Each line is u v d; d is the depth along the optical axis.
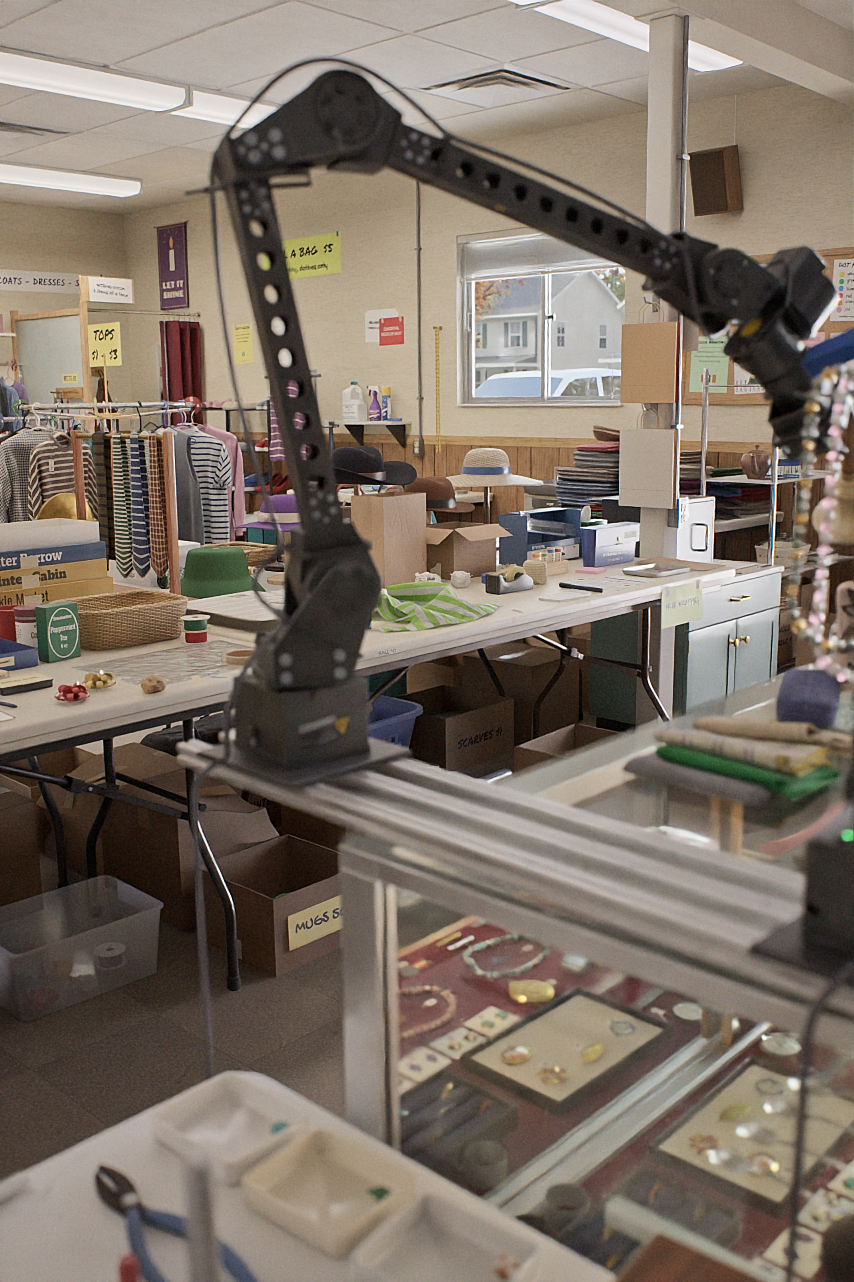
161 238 8.993
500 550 4.088
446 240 7.121
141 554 3.396
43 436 5.501
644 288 1.155
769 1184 1.175
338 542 1.046
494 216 6.851
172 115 6.062
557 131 6.472
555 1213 1.122
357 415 7.660
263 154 0.941
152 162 7.267
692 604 3.790
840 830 0.686
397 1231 0.810
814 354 1.160
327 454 1.028
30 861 3.083
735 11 4.076
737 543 6.108
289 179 7.917
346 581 1.029
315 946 2.833
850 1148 1.244
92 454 5.997
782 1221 1.134
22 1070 2.366
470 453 4.439
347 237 7.679
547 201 1.088
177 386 8.720
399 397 7.577
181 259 8.864
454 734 4.240
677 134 3.976
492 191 1.037
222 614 3.027
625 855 0.844
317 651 1.031
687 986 0.735
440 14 4.500
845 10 4.452
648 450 4.151
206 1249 0.529
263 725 1.051
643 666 4.017
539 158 6.579
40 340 8.527
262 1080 1.014
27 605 2.755
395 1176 0.865
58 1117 2.208
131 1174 0.889
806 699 1.219
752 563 4.945
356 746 1.067
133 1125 0.950
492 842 0.872
